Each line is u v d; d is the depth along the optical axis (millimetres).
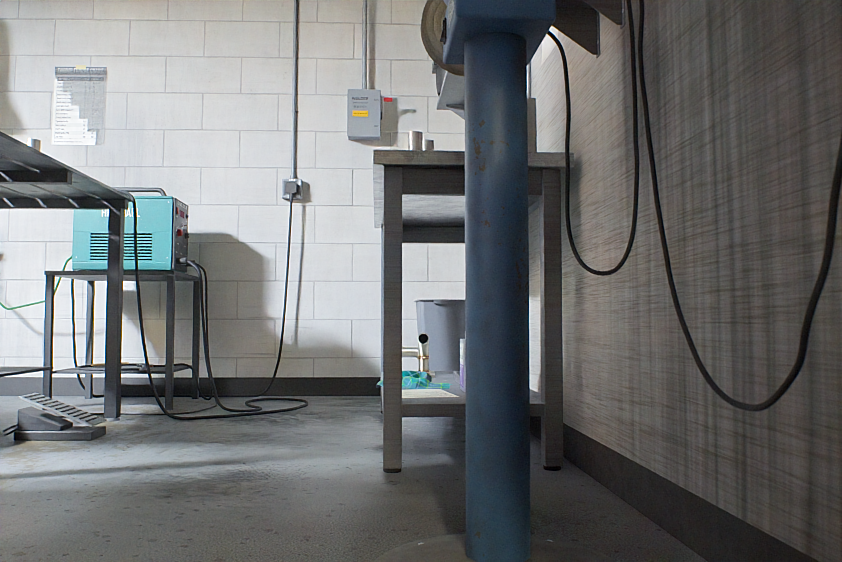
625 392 1553
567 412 2027
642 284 1456
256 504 1526
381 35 3871
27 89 3743
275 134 3806
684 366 1253
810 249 883
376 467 1922
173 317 3147
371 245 3803
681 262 1268
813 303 589
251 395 3669
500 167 1064
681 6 1263
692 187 1223
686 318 1246
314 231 3789
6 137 1878
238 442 2308
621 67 1582
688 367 1237
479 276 1066
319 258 3783
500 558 1032
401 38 3876
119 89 3772
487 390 1050
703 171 1181
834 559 827
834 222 564
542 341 1912
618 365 1599
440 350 3333
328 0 3865
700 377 1190
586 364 1845
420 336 2863
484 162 1071
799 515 900
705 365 1172
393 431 1854
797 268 911
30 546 1220
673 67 1301
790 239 927
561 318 1896
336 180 3811
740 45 1055
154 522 1381
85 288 3703
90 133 3748
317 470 1880
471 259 1080
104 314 3701
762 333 996
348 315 3775
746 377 1039
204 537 1288
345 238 3797
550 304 1897
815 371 871
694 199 1215
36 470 1845
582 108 1887
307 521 1398
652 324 1402
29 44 3757
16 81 3742
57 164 2199
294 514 1449
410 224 3027
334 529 1345
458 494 1621
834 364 834
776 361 959
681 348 1266
